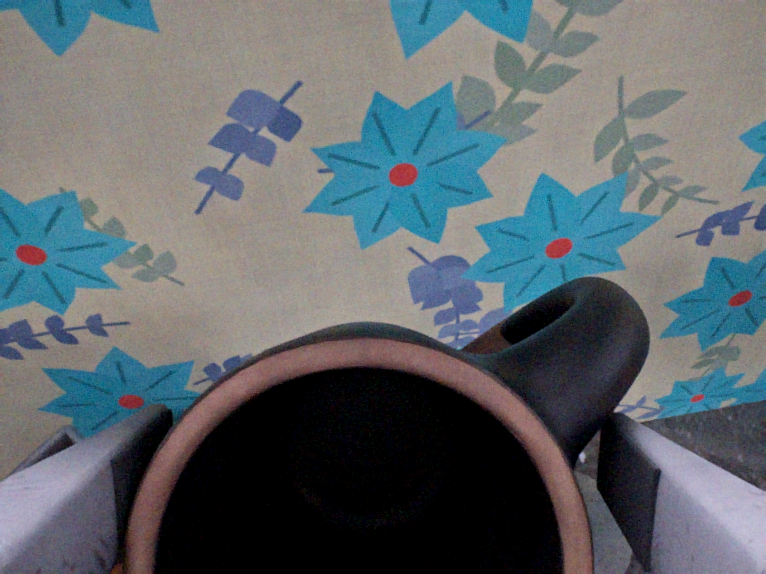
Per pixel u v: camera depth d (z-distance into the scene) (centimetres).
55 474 9.8
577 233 35.6
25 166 27.5
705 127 31.5
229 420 11.5
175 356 38.2
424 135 29.4
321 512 21.0
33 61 24.3
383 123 28.6
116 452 11.0
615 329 12.9
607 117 30.1
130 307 34.7
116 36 24.1
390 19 25.2
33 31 23.5
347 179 30.6
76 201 29.2
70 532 9.4
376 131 28.8
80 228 30.3
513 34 26.4
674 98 29.9
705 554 9.2
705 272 39.9
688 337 45.0
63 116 26.1
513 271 37.1
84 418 41.5
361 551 20.5
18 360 36.5
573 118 29.9
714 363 48.1
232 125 27.5
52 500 9.1
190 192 29.8
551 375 12.0
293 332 38.2
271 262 33.8
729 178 34.2
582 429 12.0
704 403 52.6
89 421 41.8
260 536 17.6
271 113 27.4
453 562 17.4
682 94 29.8
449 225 33.7
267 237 32.5
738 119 31.4
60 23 23.5
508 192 32.7
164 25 24.1
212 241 32.1
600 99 29.4
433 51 26.4
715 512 9.2
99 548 10.3
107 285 33.3
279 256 33.6
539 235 35.3
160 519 10.8
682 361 47.2
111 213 30.0
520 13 25.8
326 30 25.1
